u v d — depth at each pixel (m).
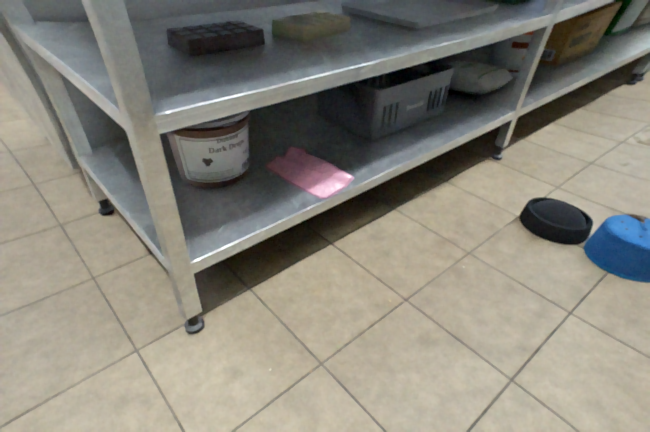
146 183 0.701
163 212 0.742
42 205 1.356
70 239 1.228
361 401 0.848
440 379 0.894
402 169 1.228
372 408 0.837
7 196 1.389
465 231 1.318
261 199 1.043
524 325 1.021
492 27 1.224
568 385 0.898
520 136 1.908
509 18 1.326
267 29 1.123
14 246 1.195
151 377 0.879
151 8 1.201
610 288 1.136
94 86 0.729
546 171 1.649
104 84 0.739
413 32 1.152
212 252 0.876
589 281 1.154
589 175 1.632
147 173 0.684
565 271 1.183
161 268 1.139
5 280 1.092
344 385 0.875
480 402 0.856
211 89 0.742
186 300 0.892
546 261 1.215
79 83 0.780
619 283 1.154
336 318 1.017
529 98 1.689
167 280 1.103
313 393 0.858
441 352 0.949
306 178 1.128
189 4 1.262
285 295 1.072
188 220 0.962
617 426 0.843
